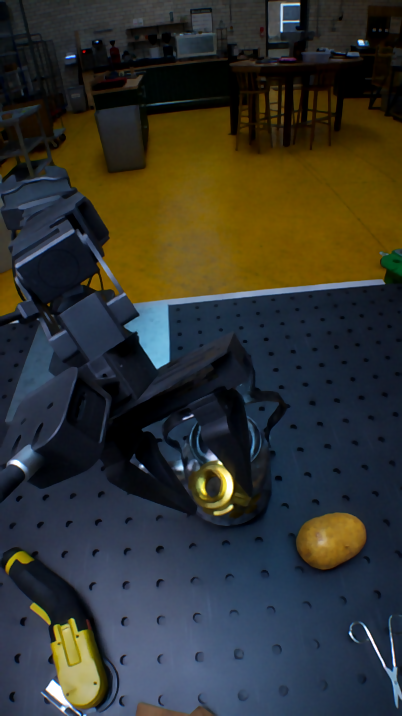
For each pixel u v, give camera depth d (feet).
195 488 0.897
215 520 1.757
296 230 9.205
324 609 1.503
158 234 9.717
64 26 25.274
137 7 24.721
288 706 1.247
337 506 1.844
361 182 11.374
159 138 17.891
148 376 0.811
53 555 1.793
